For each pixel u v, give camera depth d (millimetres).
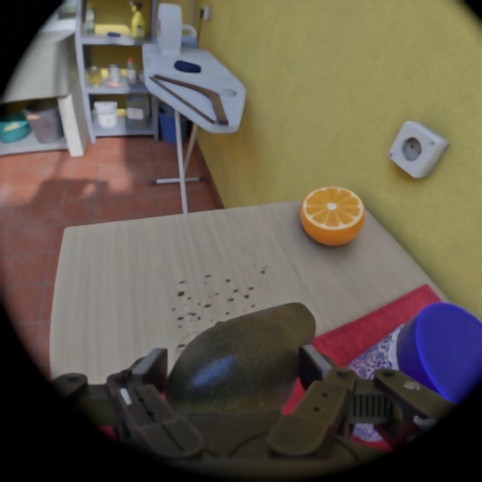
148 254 321
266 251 368
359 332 293
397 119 441
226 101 781
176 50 1169
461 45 316
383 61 449
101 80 1765
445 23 329
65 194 1465
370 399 86
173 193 1698
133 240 332
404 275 388
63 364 200
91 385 84
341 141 582
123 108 2182
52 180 1529
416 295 355
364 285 357
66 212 1362
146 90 1871
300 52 685
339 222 353
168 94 732
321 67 614
